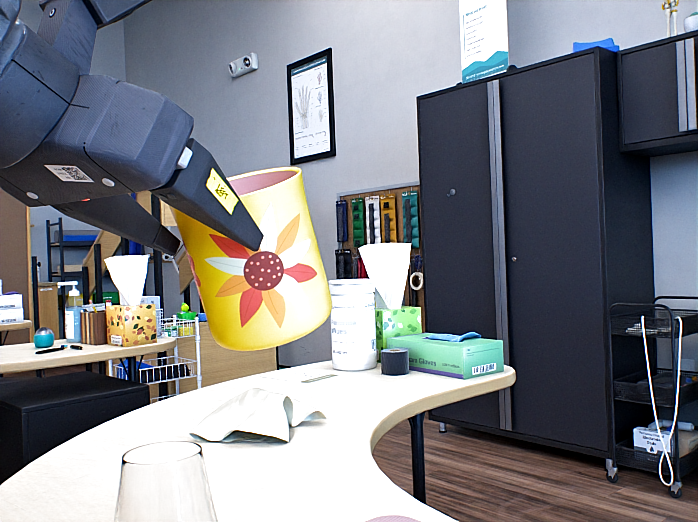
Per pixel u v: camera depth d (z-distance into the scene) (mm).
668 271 3087
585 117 2872
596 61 2825
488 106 3224
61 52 318
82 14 325
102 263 4732
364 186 4648
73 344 2178
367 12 4564
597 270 2854
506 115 3178
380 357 1567
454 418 3489
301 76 5134
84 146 290
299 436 958
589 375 2899
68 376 2263
